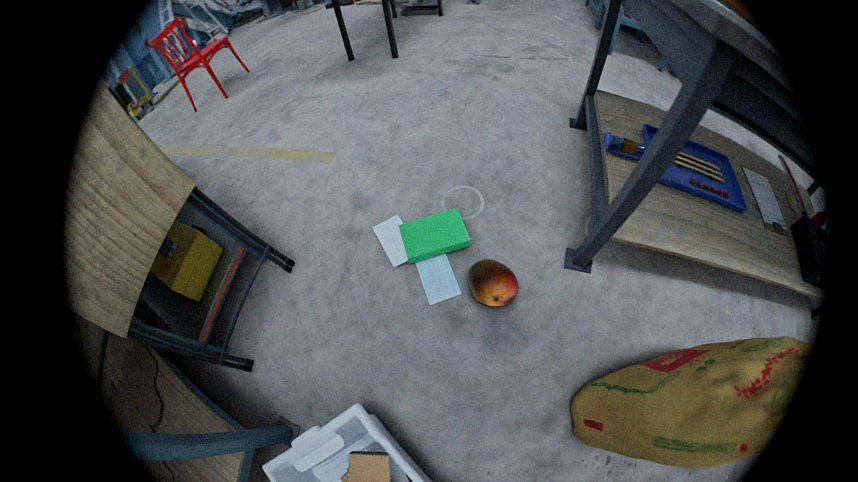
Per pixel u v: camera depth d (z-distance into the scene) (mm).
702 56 210
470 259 840
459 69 1378
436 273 824
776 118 212
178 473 342
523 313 749
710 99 242
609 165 728
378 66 1483
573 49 1491
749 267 525
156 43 915
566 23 1768
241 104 1530
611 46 1412
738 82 221
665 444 253
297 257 890
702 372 293
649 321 691
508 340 718
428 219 860
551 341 704
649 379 400
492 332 732
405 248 813
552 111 1152
